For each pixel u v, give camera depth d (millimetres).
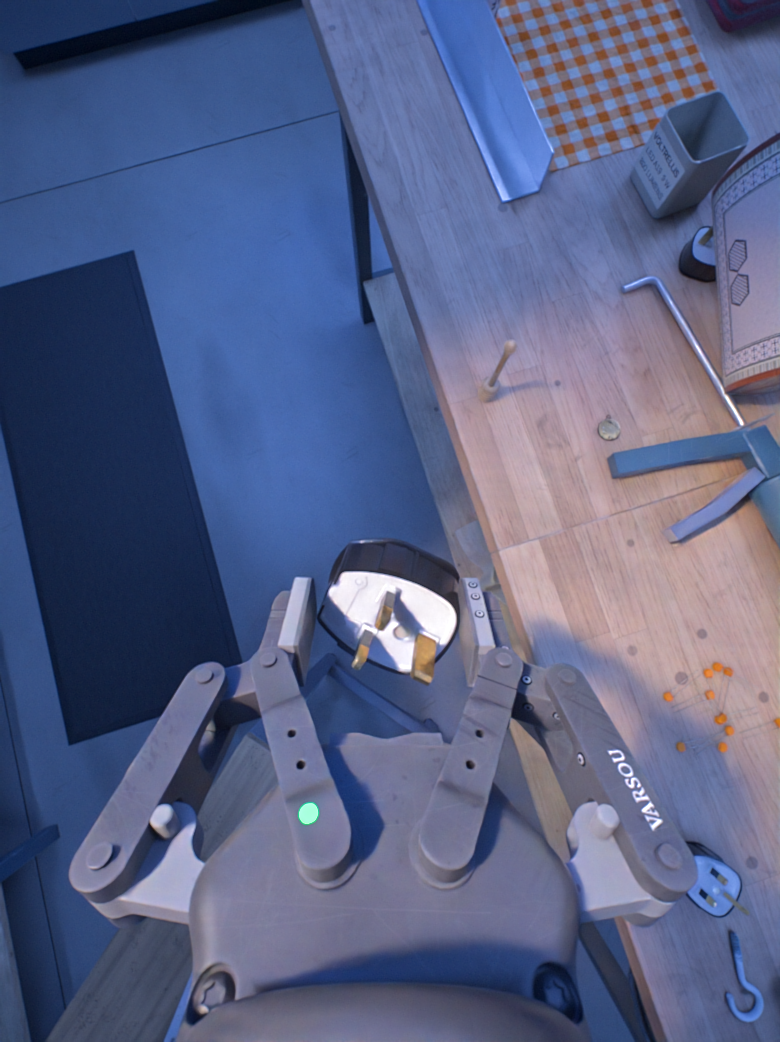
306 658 166
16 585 1384
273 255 1523
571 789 128
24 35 1472
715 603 489
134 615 1363
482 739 116
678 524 472
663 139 491
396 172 554
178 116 1589
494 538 500
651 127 561
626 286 527
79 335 1475
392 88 569
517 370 523
